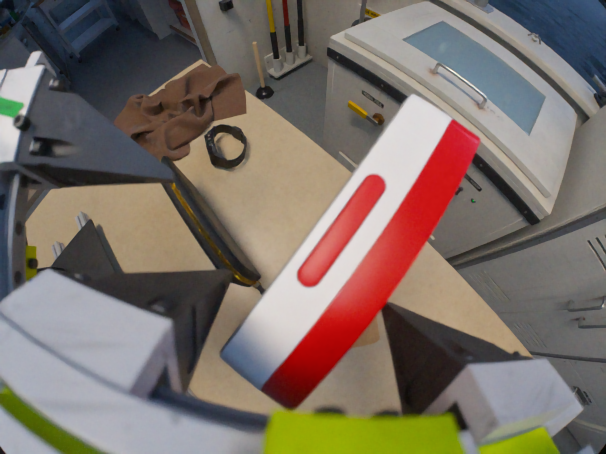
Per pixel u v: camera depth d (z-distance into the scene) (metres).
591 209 0.307
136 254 0.354
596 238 0.313
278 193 0.378
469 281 0.855
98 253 0.328
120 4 1.851
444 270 0.332
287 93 1.435
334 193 0.375
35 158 0.057
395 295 0.325
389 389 0.284
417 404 0.066
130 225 0.370
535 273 0.528
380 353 0.301
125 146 0.083
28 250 0.078
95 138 0.074
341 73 0.661
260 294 0.332
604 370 0.374
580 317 0.424
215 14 0.915
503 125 0.448
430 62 0.512
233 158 0.401
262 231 0.360
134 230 0.367
